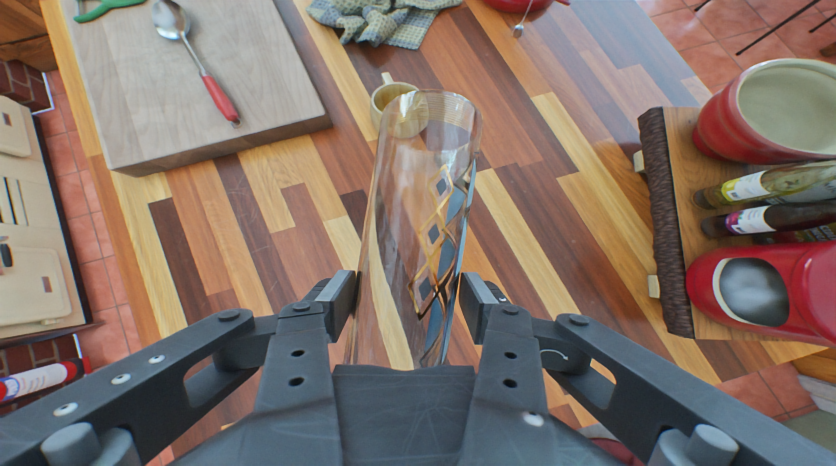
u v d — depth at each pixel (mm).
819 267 240
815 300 235
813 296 236
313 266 438
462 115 150
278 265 440
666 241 370
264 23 475
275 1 538
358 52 512
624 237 438
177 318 427
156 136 437
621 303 419
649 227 440
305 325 78
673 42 1545
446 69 502
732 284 313
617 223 442
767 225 291
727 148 331
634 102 482
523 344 65
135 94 453
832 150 304
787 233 322
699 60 1521
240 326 78
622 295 421
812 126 344
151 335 423
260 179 468
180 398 63
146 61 465
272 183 466
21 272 1092
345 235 447
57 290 1169
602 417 70
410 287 111
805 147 339
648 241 436
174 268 442
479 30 517
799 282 242
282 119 439
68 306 1178
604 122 476
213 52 465
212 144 438
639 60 498
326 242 445
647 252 432
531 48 507
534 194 454
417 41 511
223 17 479
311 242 446
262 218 455
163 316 428
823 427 1102
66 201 1433
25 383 1004
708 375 397
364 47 514
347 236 446
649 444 60
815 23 1552
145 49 469
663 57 498
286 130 455
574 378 82
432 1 509
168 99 450
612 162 462
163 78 458
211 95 426
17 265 1091
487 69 500
